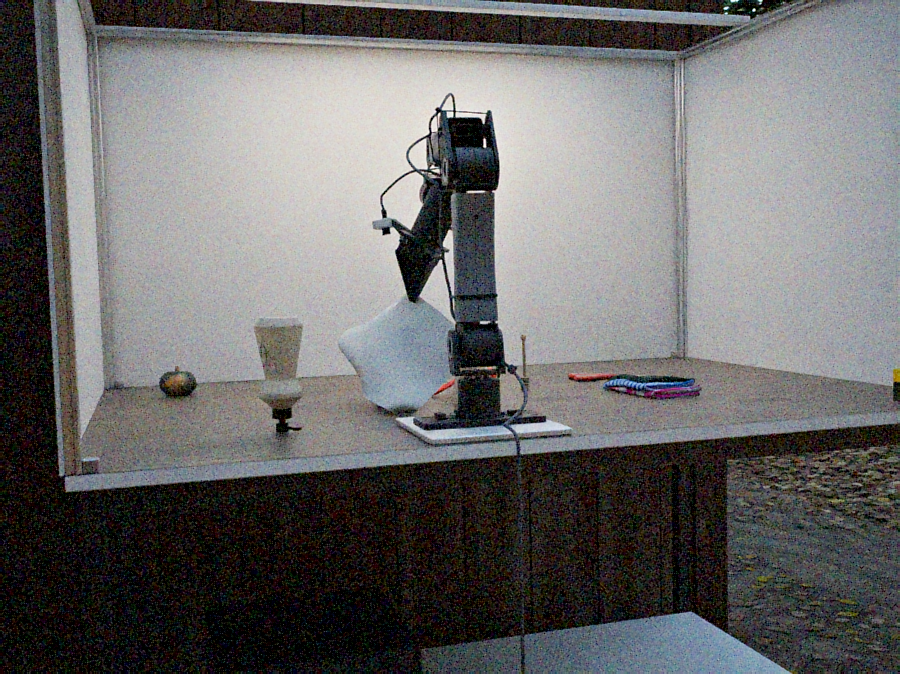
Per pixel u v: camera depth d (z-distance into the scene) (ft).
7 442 7.171
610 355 8.289
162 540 7.545
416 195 7.723
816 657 9.294
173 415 5.616
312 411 5.633
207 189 7.263
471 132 5.087
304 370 7.550
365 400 6.067
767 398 5.685
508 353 8.024
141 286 7.170
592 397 5.931
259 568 7.781
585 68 8.069
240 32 7.201
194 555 7.624
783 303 7.107
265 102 7.347
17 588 7.250
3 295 7.105
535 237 8.031
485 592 8.382
